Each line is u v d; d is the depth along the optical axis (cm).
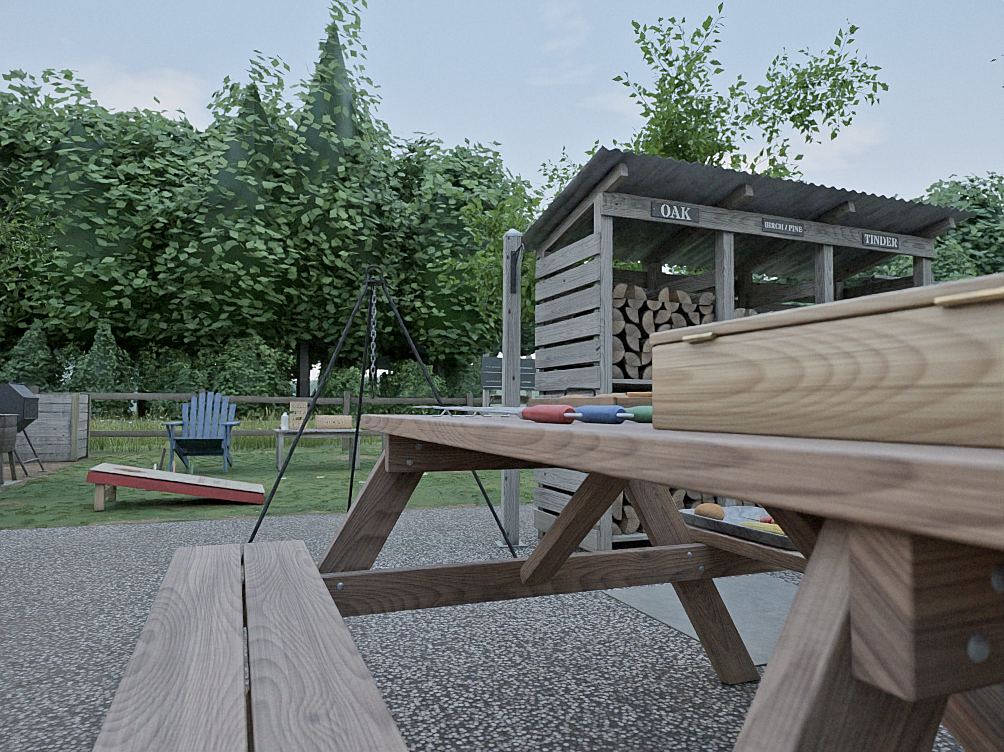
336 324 3789.1
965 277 3943.9
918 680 33.7
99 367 3170.7
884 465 33.1
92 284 3249.9
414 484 154.8
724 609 185.9
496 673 192.9
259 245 3135.7
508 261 376.7
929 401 40.3
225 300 3397.9
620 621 241.1
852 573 37.0
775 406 51.7
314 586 121.7
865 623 36.1
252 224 3356.6
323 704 73.6
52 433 878.7
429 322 3988.8
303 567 135.9
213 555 146.0
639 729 160.0
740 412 55.3
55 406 945.0
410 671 193.9
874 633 35.6
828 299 387.0
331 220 3478.6
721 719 165.5
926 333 40.6
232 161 3365.3
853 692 37.1
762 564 186.7
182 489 497.1
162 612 105.7
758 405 53.4
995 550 36.2
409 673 192.4
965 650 35.1
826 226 385.9
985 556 35.9
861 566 36.4
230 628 98.4
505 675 191.6
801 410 49.4
